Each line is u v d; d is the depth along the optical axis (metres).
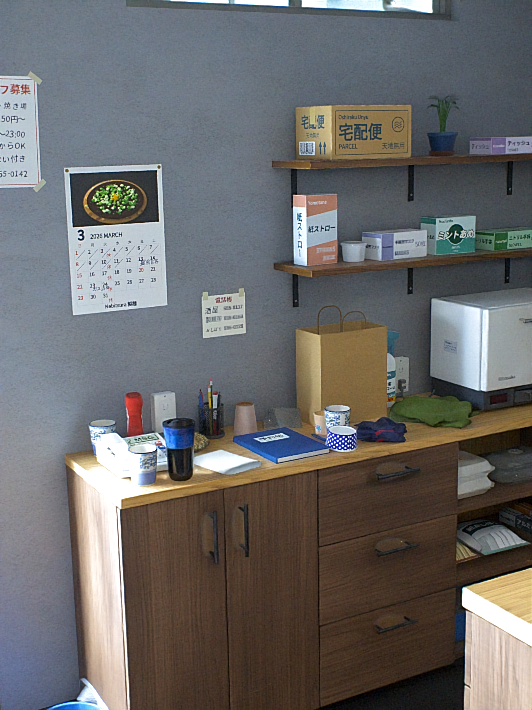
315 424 3.183
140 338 3.089
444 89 3.480
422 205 3.518
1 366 2.895
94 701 3.027
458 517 3.832
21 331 2.906
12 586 3.023
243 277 3.225
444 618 3.299
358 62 3.297
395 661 3.227
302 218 3.160
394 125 3.149
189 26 2.997
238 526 2.856
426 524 3.194
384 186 3.428
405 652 3.242
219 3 3.078
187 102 3.034
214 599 2.858
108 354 3.047
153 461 2.729
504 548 3.524
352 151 3.088
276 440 3.065
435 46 3.433
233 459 2.925
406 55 3.382
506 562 3.472
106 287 3.007
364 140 3.103
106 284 3.005
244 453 3.002
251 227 3.209
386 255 3.272
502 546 3.529
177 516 2.755
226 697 2.934
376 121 3.113
